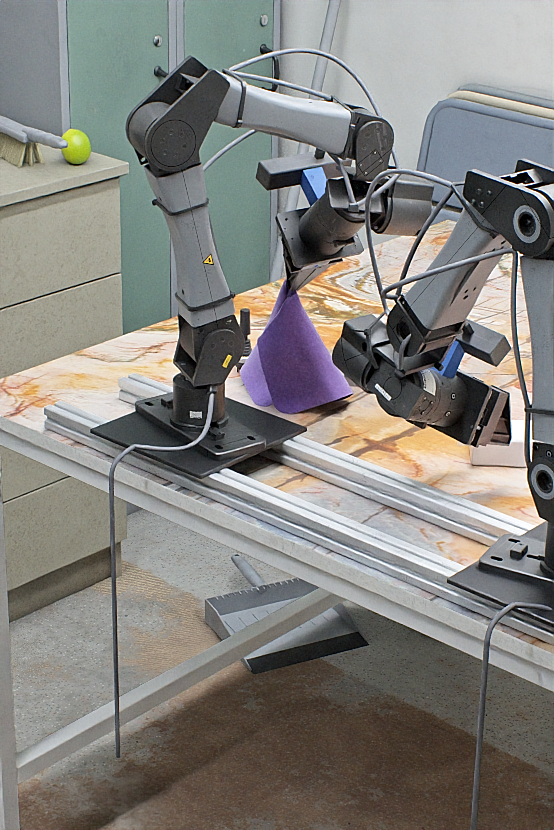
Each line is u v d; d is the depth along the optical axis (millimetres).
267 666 3272
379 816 2866
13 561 3319
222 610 3434
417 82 3535
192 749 3030
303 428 2195
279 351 2303
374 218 2162
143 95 3490
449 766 2996
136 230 3583
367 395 2386
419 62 3517
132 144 2039
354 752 3029
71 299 3234
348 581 1959
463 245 1829
